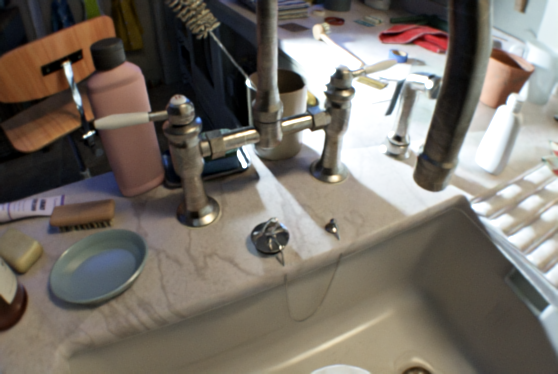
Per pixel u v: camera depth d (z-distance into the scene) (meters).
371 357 0.550
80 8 2.210
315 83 0.894
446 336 0.562
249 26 1.117
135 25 2.383
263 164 0.533
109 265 0.392
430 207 0.464
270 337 0.520
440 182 0.182
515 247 0.414
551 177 0.511
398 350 0.556
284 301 0.466
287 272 0.403
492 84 0.648
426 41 0.941
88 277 0.378
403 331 0.581
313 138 0.583
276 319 0.490
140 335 0.386
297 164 0.533
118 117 0.329
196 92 2.387
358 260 0.484
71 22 2.171
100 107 0.382
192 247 0.419
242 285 0.382
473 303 0.521
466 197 0.481
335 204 0.470
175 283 0.382
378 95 0.700
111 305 0.358
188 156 0.378
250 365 0.533
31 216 0.455
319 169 0.505
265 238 0.410
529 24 0.821
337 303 0.545
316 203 0.472
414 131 0.602
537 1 0.766
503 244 0.433
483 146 0.515
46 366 0.300
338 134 0.455
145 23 2.492
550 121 0.655
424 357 0.543
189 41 2.156
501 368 0.474
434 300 0.604
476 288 0.510
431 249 0.571
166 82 2.765
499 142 0.481
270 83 0.371
